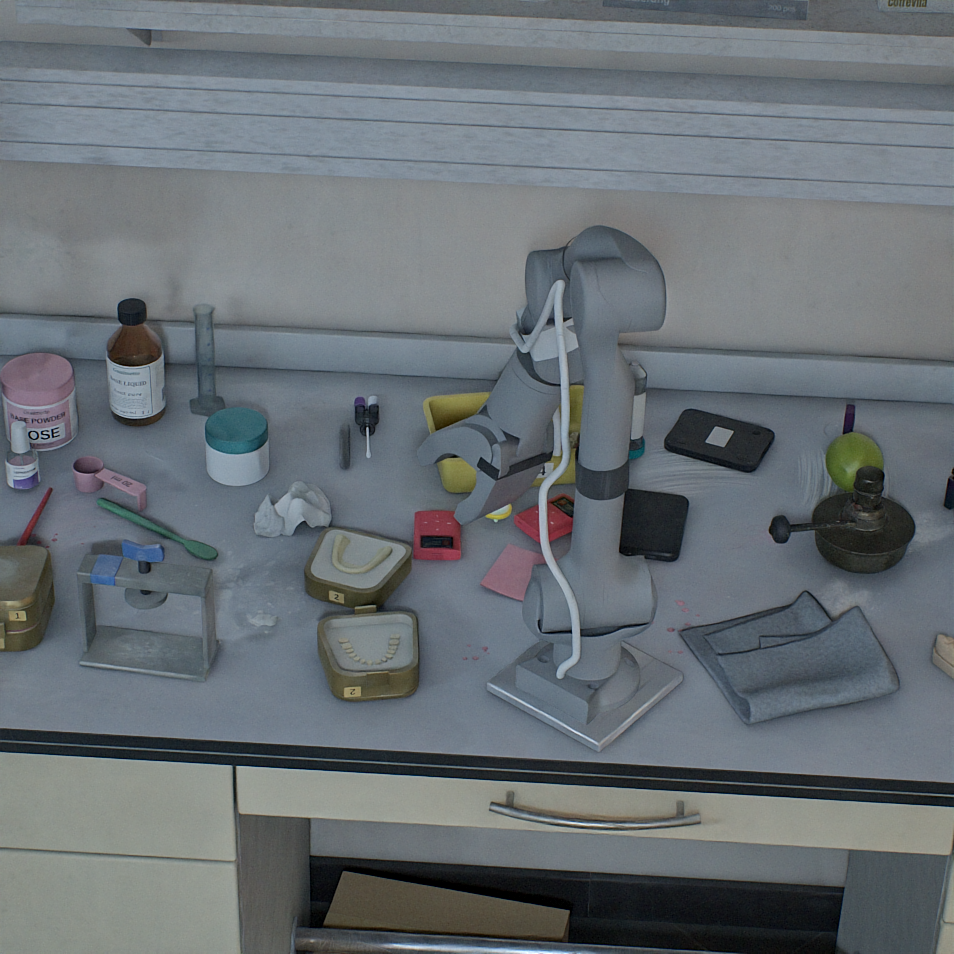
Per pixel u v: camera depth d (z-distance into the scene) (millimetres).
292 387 2895
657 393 2900
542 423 2511
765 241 2808
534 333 2391
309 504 2672
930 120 2642
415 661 2455
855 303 2847
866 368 2873
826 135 2660
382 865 3388
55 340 2920
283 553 2645
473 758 2400
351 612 2569
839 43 2425
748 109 2648
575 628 2382
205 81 2669
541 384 2467
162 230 2848
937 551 2671
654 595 2410
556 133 2678
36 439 2773
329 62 2697
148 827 2507
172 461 2774
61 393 2755
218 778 2463
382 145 2700
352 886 3273
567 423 2330
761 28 2420
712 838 2468
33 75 2677
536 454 2564
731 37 2427
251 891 2665
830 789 2395
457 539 2649
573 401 2821
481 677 2491
